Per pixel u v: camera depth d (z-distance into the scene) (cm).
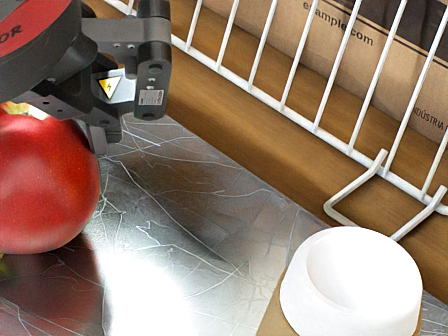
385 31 89.9
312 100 95.0
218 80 96.0
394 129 93.1
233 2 100.0
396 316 39.1
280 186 88.0
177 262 54.2
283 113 93.1
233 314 52.3
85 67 46.4
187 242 55.1
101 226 55.5
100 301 52.4
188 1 103.2
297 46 97.3
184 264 54.2
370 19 90.3
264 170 89.1
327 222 85.7
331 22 93.2
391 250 41.1
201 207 56.7
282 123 92.9
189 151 59.4
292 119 92.7
